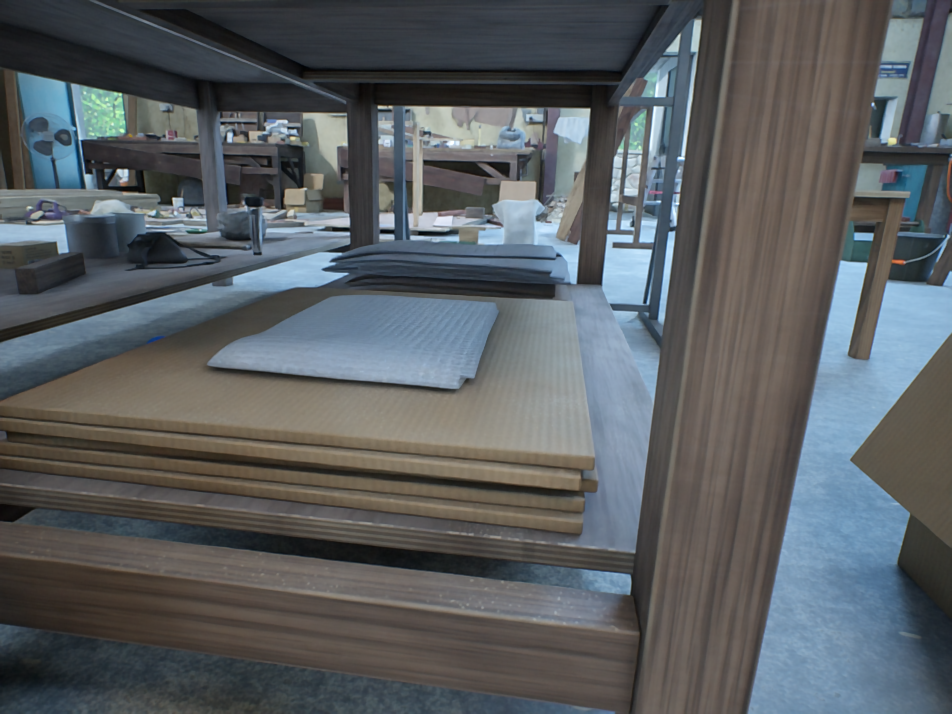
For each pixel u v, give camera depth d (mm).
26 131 8075
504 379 547
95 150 7678
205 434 435
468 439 417
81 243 1464
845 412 1207
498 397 501
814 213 258
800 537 764
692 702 336
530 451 402
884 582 681
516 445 410
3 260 1281
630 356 834
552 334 718
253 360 539
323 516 416
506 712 498
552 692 360
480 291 1056
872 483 913
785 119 250
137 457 449
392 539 409
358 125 1419
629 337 1760
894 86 7225
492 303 821
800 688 531
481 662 362
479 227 4147
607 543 395
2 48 1407
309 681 523
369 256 1107
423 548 408
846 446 1045
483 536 399
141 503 432
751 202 261
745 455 292
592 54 892
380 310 750
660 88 10130
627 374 753
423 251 1106
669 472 301
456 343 640
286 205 7624
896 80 7205
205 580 376
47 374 1290
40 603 401
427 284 1071
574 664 353
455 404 482
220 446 429
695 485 300
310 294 920
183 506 427
